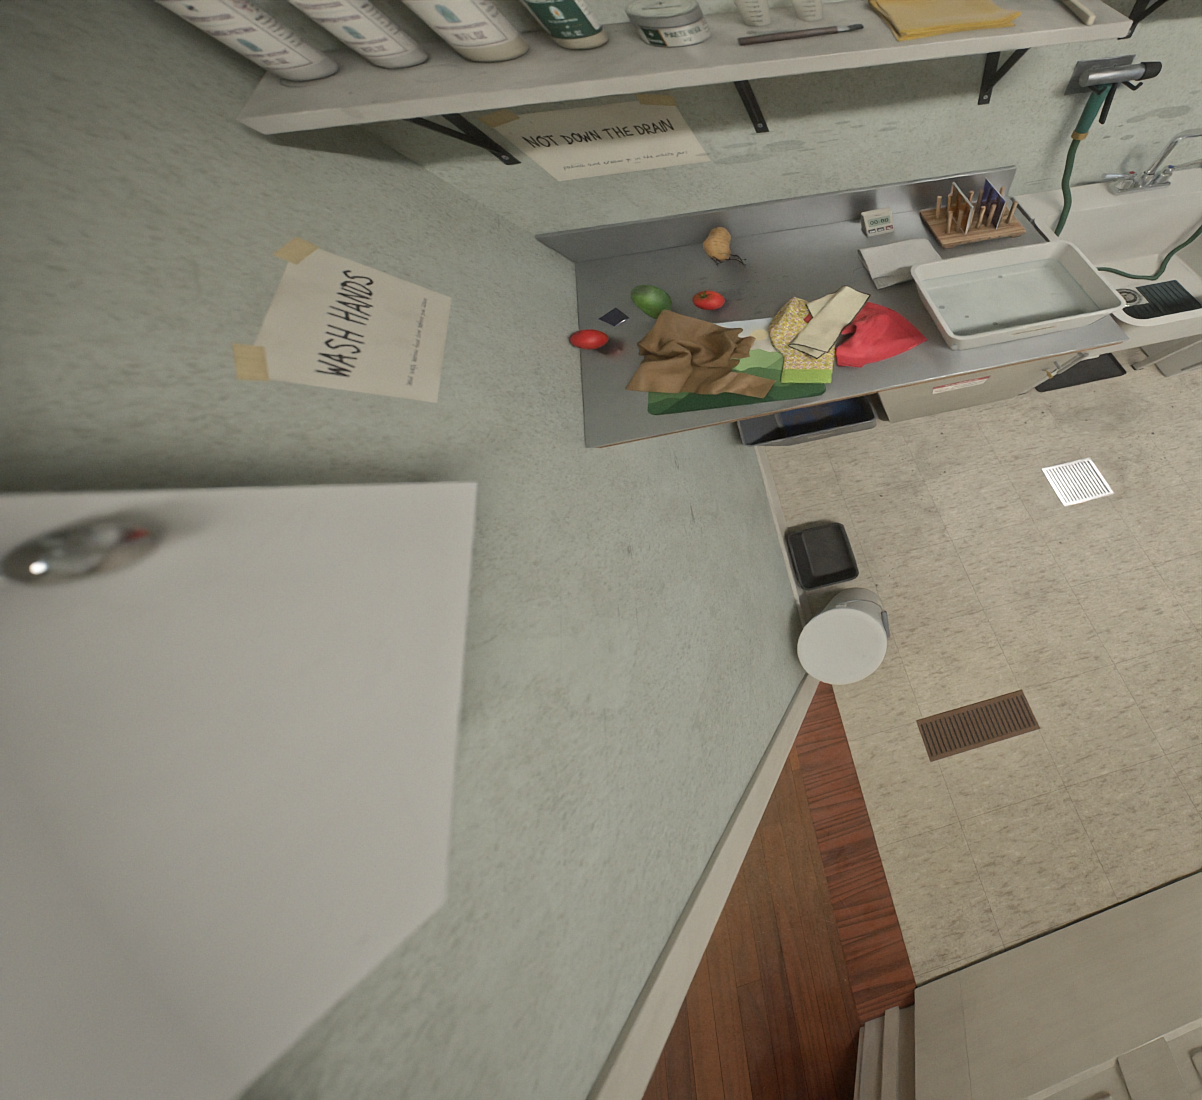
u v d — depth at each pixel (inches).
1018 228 35.26
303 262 16.38
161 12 15.54
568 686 19.13
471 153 23.85
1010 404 64.01
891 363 29.53
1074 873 39.44
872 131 28.51
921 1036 32.66
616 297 32.59
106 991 5.73
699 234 34.37
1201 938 34.35
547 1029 13.67
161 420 11.59
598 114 23.23
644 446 32.93
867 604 45.37
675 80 17.37
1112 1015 31.20
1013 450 60.32
